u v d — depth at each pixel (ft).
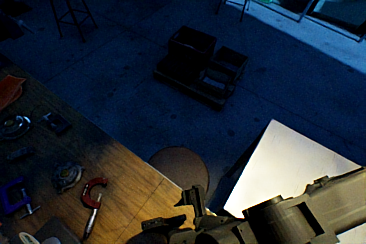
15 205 1.789
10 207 1.779
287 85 6.914
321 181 1.797
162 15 9.076
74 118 2.379
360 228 1.957
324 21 9.340
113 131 5.633
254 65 7.425
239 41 8.214
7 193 1.854
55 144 2.183
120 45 7.766
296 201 0.822
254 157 2.332
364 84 7.093
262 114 6.174
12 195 1.877
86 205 1.855
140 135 5.596
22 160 2.069
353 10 8.527
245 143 5.587
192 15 9.177
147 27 8.508
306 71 7.354
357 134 5.902
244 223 0.897
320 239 0.749
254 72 7.214
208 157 5.309
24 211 1.807
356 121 6.167
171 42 6.359
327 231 0.761
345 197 0.818
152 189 1.958
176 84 6.654
